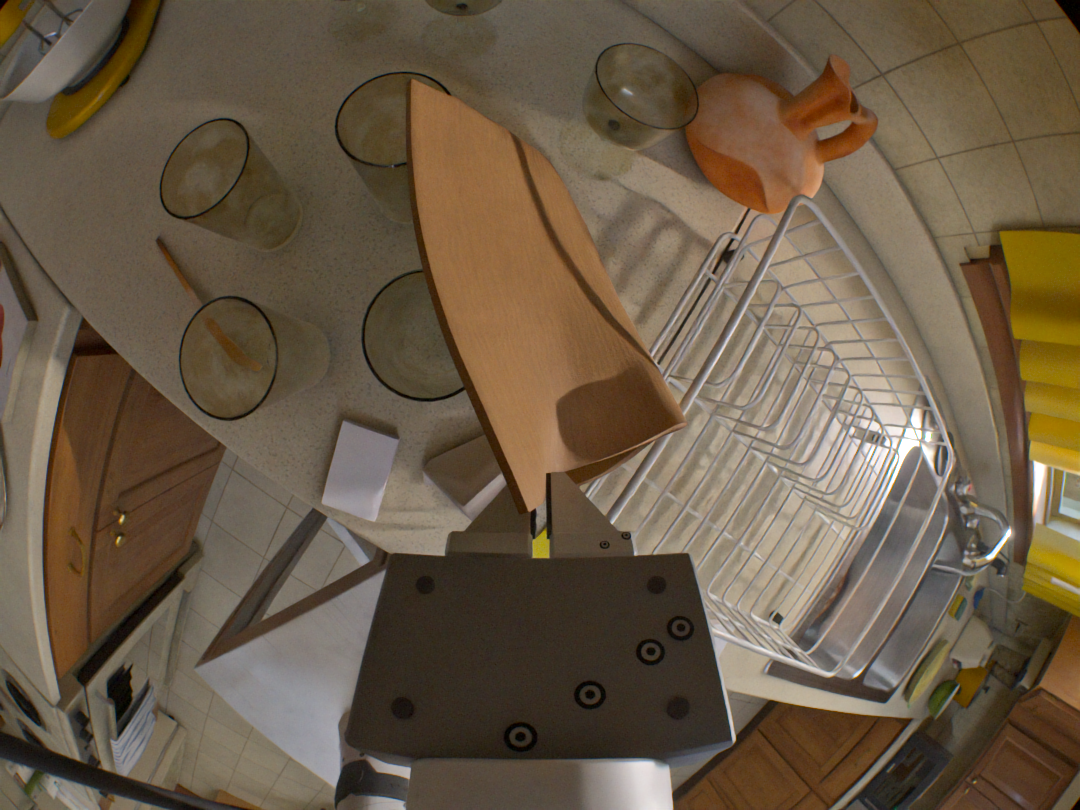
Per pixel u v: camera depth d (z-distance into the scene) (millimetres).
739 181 301
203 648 1161
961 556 629
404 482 334
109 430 419
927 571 566
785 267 379
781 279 379
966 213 239
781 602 422
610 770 64
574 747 79
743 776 1516
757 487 408
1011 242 194
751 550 396
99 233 230
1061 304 148
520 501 144
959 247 283
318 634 402
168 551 830
